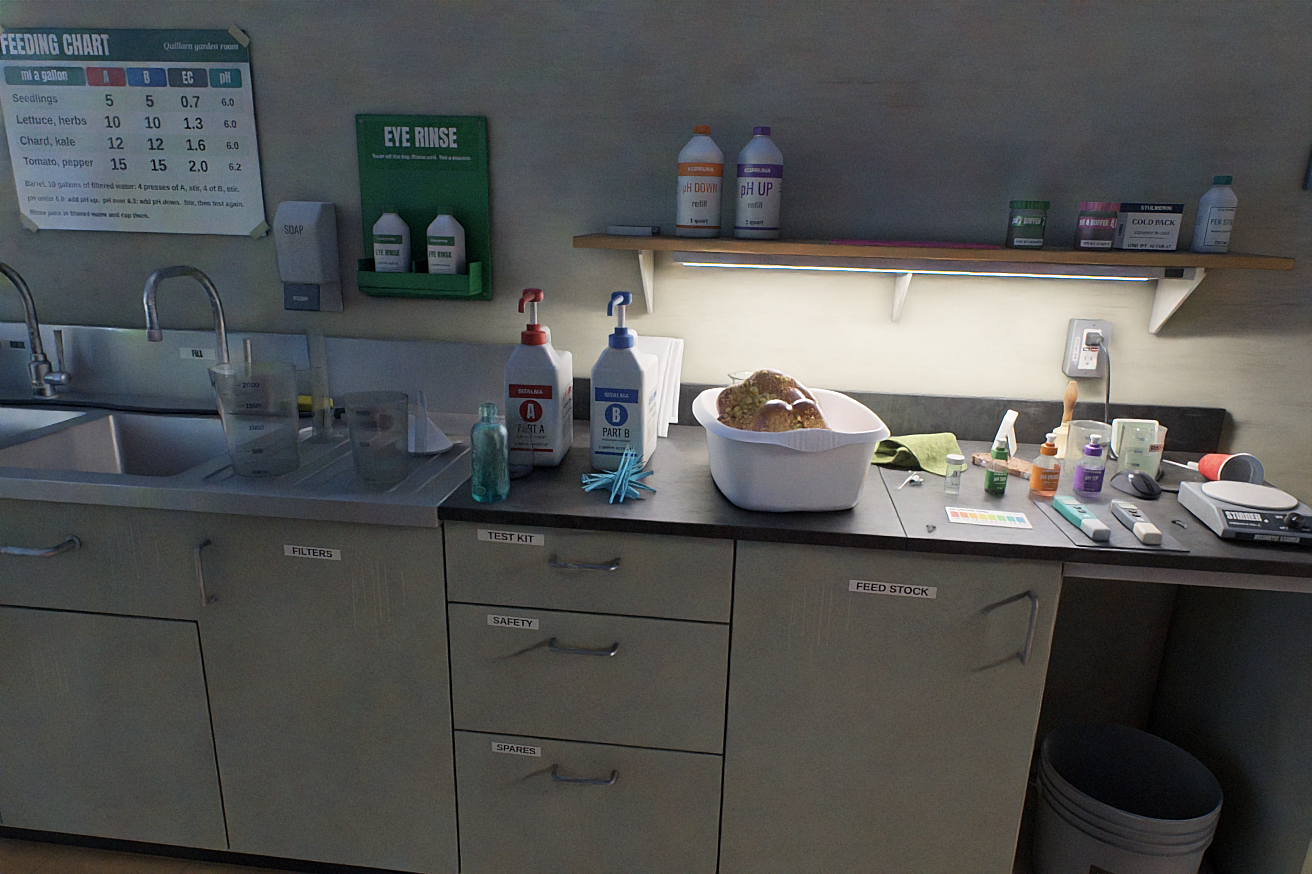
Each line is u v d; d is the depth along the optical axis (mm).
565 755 1592
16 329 2168
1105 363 1861
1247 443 1912
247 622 1594
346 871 1847
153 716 1680
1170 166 1777
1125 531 1416
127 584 1602
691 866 1628
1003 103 1782
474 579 1513
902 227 1872
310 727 1643
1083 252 1623
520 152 1924
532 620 1521
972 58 1766
